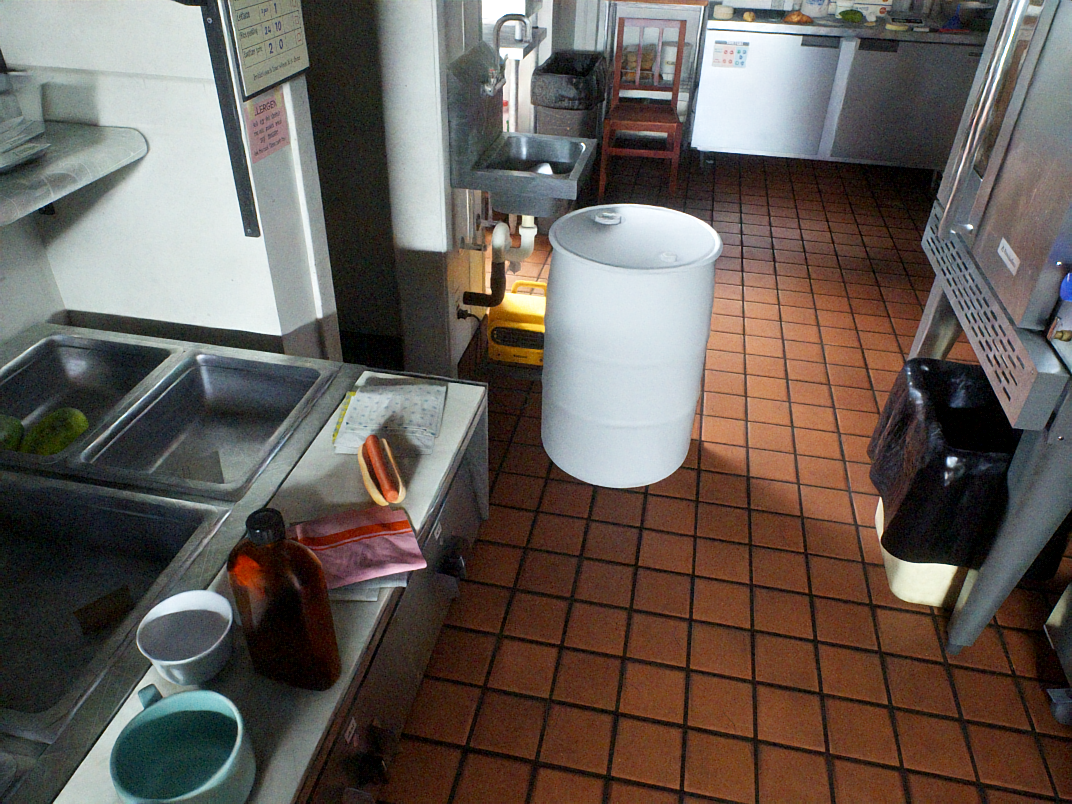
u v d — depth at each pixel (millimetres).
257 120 1255
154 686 725
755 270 3712
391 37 2028
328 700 797
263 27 1201
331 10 2322
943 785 1648
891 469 2061
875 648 1933
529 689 1815
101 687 801
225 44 1154
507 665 1867
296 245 1442
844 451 2581
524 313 2774
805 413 2754
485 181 2268
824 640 1950
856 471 2497
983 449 2147
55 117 1276
